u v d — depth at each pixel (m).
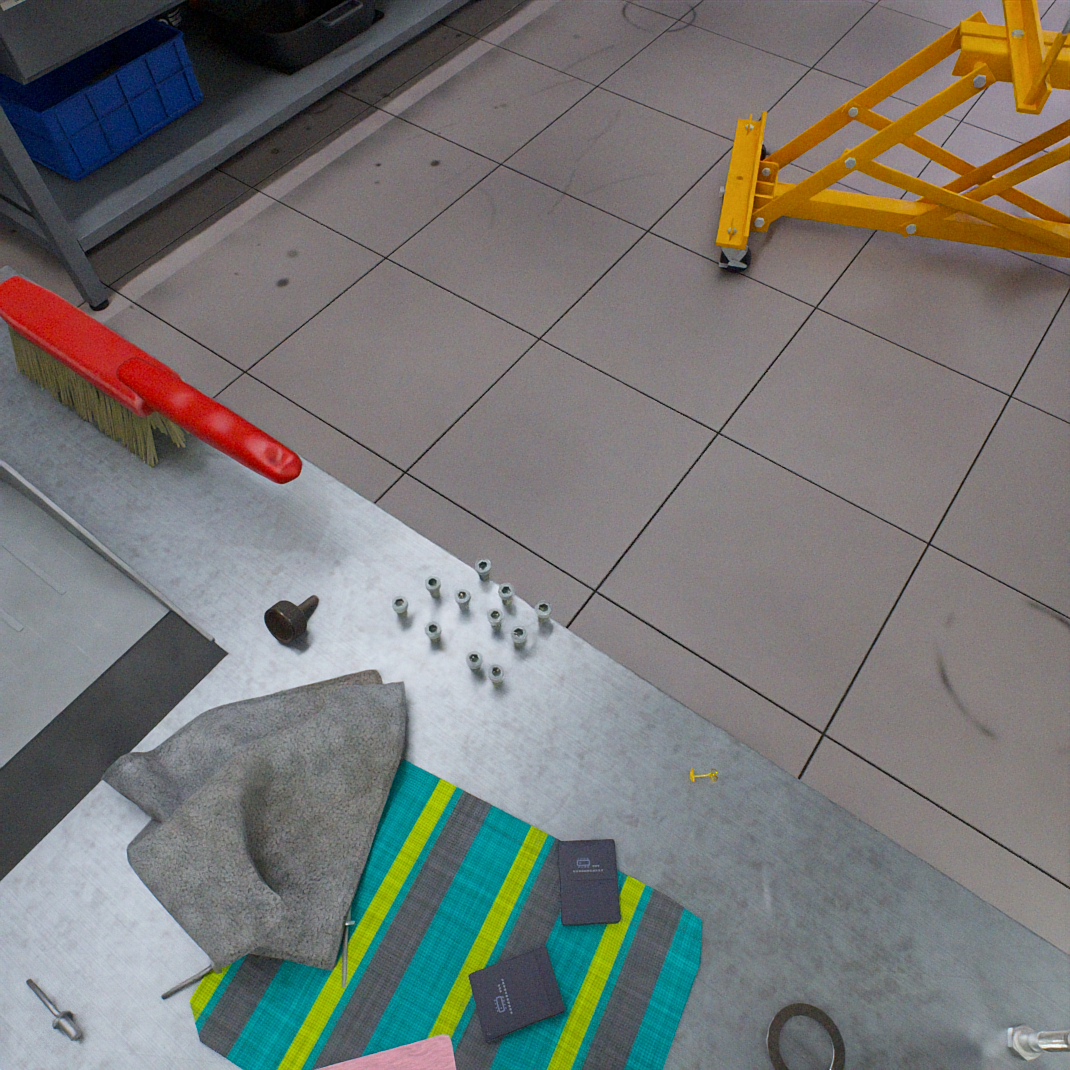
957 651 1.444
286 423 1.703
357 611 0.498
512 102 2.321
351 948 0.400
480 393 1.750
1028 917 1.219
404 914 0.408
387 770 0.433
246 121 1.975
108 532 0.527
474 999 0.384
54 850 0.425
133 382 0.505
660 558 1.539
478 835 0.428
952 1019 0.388
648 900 0.412
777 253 1.992
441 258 1.975
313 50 2.085
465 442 1.681
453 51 2.459
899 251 1.999
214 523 0.531
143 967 0.397
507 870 0.419
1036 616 1.481
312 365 1.790
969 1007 0.390
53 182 1.847
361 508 0.538
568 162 2.177
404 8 2.258
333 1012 0.386
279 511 0.536
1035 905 1.227
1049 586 1.513
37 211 1.646
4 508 0.532
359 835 0.421
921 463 1.660
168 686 0.470
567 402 1.739
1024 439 1.694
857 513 1.595
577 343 1.830
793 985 0.395
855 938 0.405
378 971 0.395
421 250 1.990
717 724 1.371
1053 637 1.459
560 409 1.729
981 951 0.403
